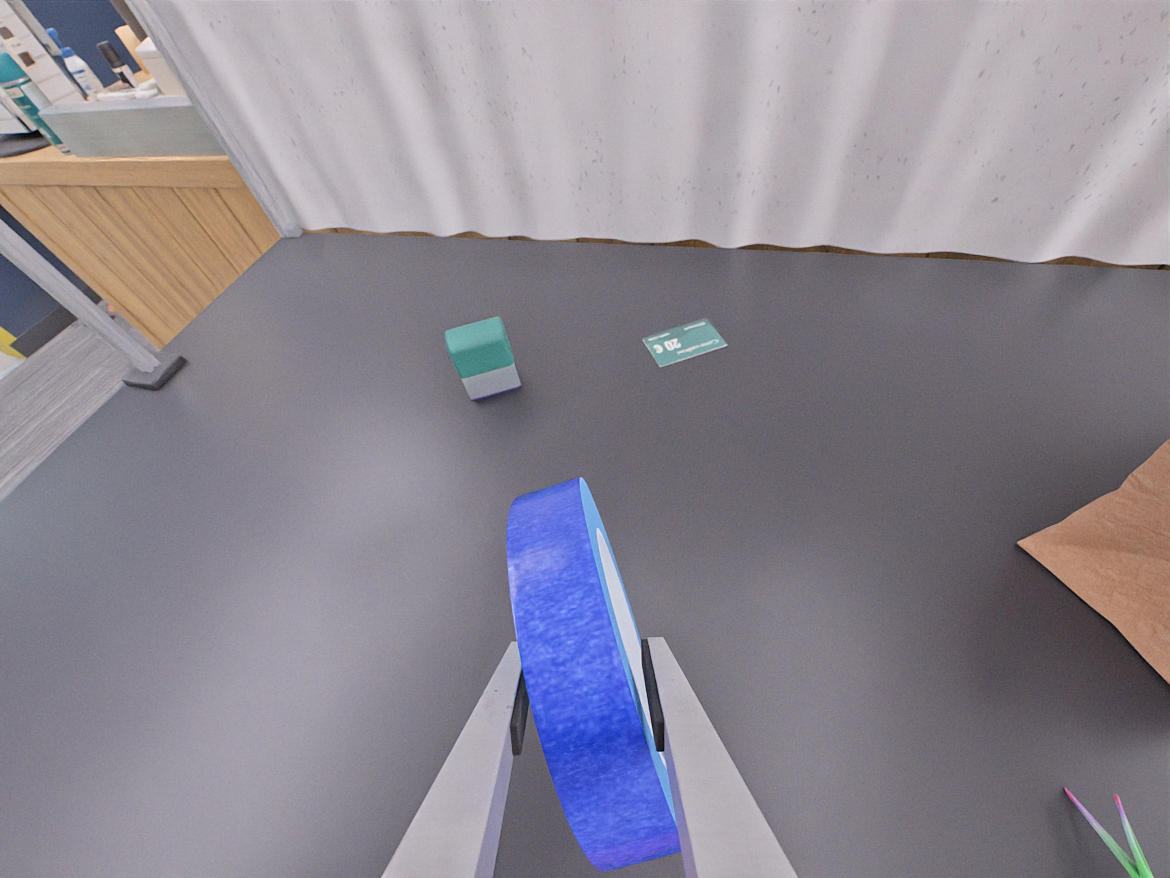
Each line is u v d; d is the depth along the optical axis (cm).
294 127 73.3
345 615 43.0
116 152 104.9
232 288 79.2
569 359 58.9
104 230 128.6
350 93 66.3
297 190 82.0
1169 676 32.1
